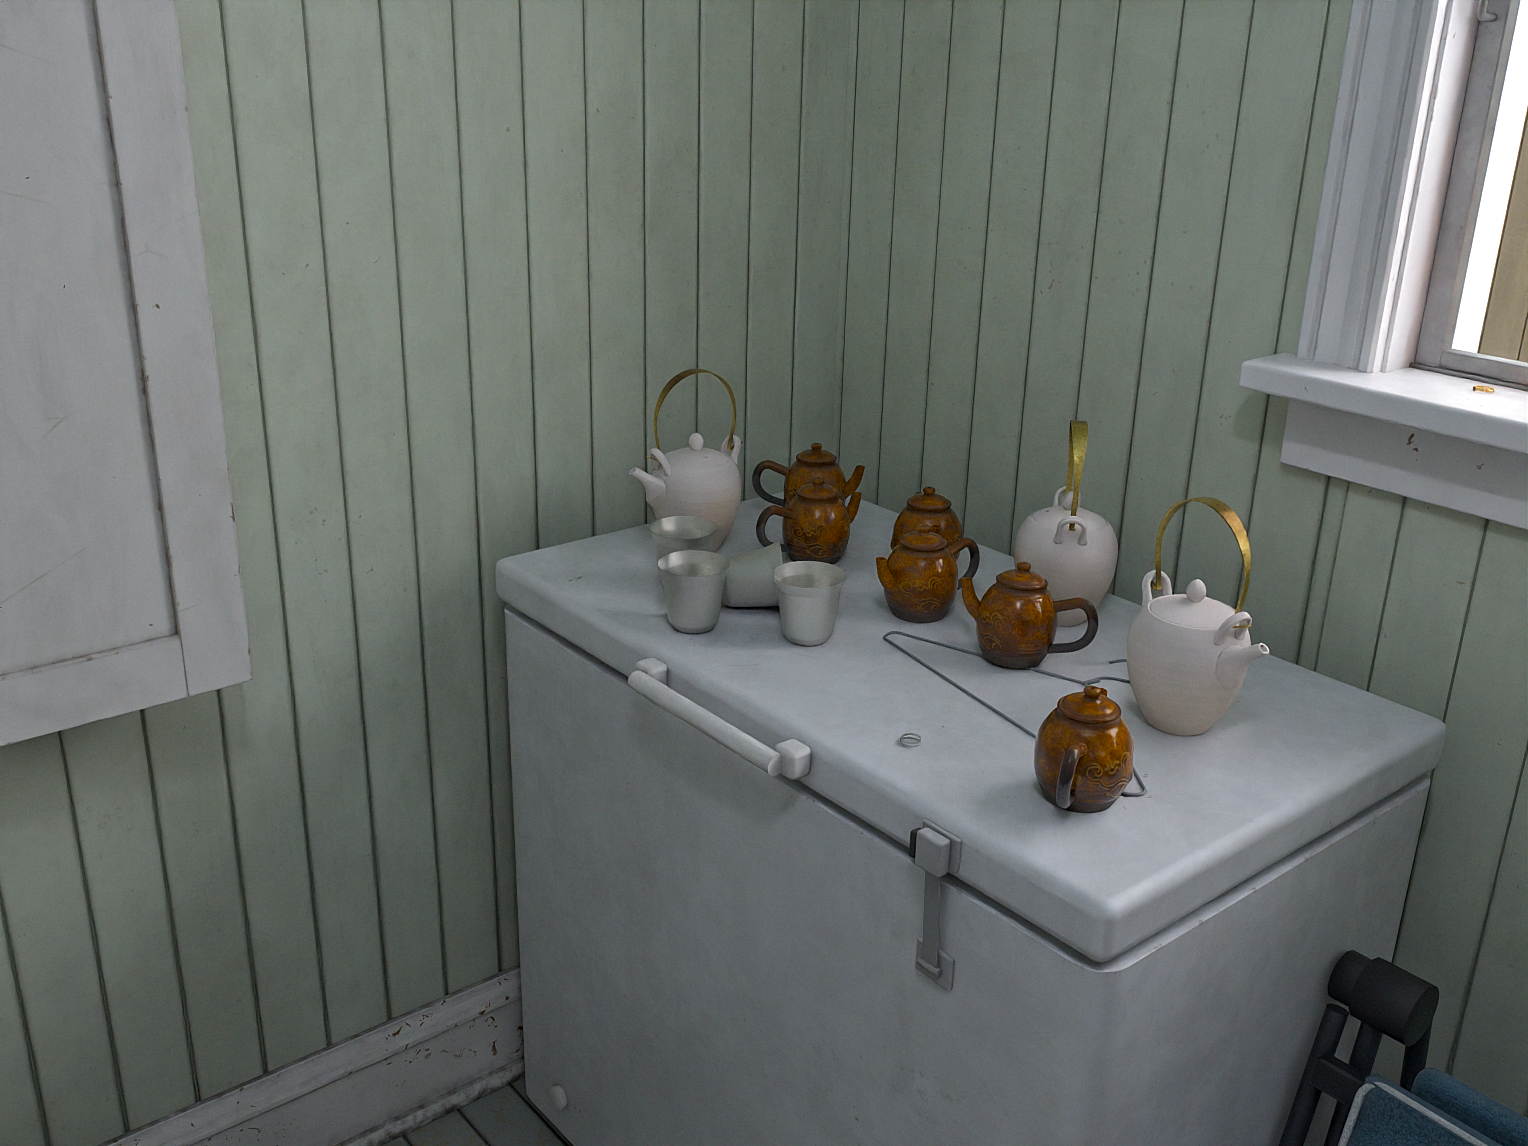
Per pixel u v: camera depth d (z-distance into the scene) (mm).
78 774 1640
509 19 1700
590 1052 1893
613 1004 1813
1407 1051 1435
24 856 1629
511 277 1802
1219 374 1686
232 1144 1897
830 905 1412
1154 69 1666
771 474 2179
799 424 2185
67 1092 1747
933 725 1409
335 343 1683
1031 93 1807
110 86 1316
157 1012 1793
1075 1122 1218
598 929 1801
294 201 1603
